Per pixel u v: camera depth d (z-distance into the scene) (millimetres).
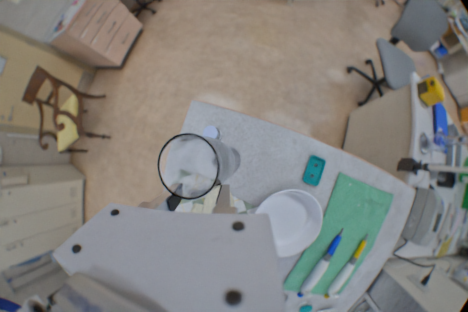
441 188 224
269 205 306
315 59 1003
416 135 277
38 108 709
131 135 1254
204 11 1158
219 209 97
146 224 73
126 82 1281
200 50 1156
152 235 65
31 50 411
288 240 299
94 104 1368
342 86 968
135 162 1244
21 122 597
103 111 1332
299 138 304
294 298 296
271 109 1067
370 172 272
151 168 1216
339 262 277
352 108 957
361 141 728
